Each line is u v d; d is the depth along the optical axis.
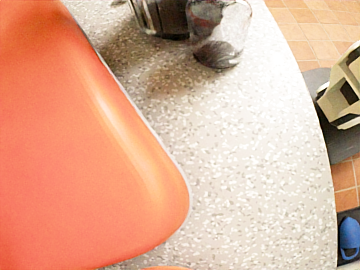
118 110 0.112
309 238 0.157
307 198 0.165
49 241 0.095
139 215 0.095
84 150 0.104
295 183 0.169
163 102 0.194
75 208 0.098
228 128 0.185
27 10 0.135
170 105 0.193
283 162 0.174
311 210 0.163
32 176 0.103
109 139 0.104
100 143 0.104
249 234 0.163
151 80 0.200
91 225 0.095
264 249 0.159
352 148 0.870
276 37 0.202
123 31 0.217
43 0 0.138
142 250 0.096
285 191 0.169
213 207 0.171
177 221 0.103
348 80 0.555
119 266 0.164
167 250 0.165
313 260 0.151
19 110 0.113
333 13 1.243
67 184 0.101
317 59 1.163
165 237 0.099
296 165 0.173
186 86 0.196
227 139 0.183
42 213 0.099
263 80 0.192
